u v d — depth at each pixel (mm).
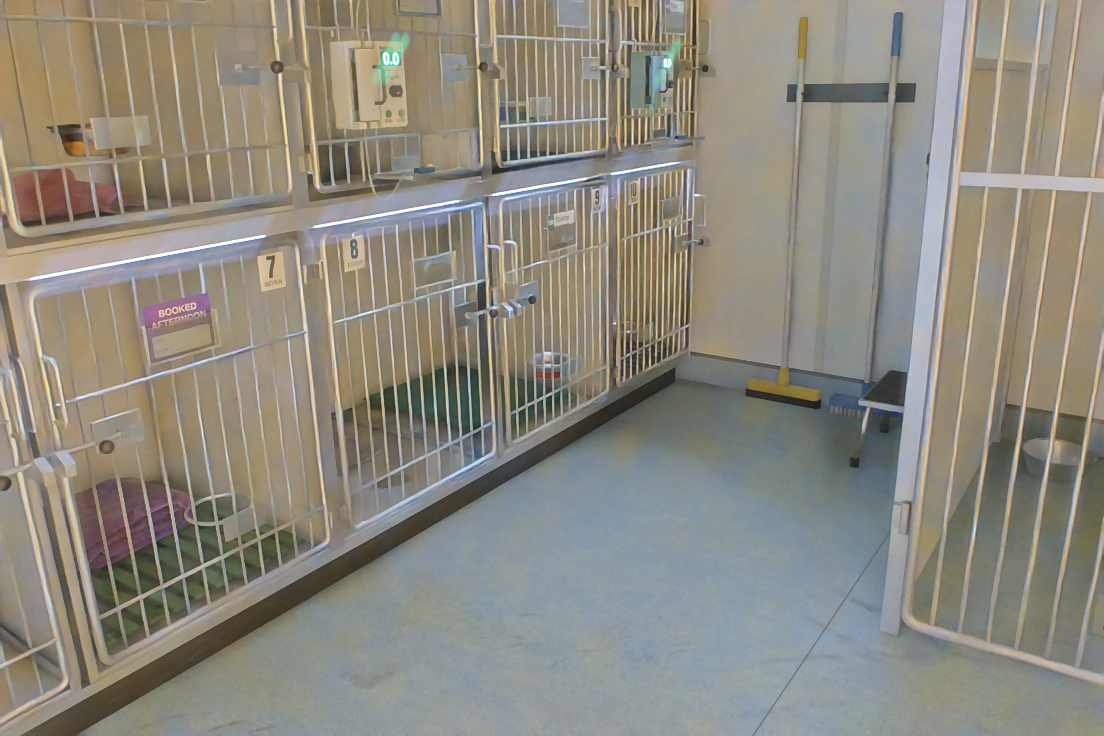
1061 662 1664
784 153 3047
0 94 1907
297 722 1646
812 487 2558
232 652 1856
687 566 2156
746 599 2012
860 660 1788
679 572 2130
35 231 1355
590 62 2526
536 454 2746
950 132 1553
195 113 1889
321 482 1934
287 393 1955
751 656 1811
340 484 2363
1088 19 2444
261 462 2085
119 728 1633
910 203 2851
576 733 1606
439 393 2901
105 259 1475
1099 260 2583
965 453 2325
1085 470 2522
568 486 2600
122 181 2123
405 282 3050
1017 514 2367
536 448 2741
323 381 1918
